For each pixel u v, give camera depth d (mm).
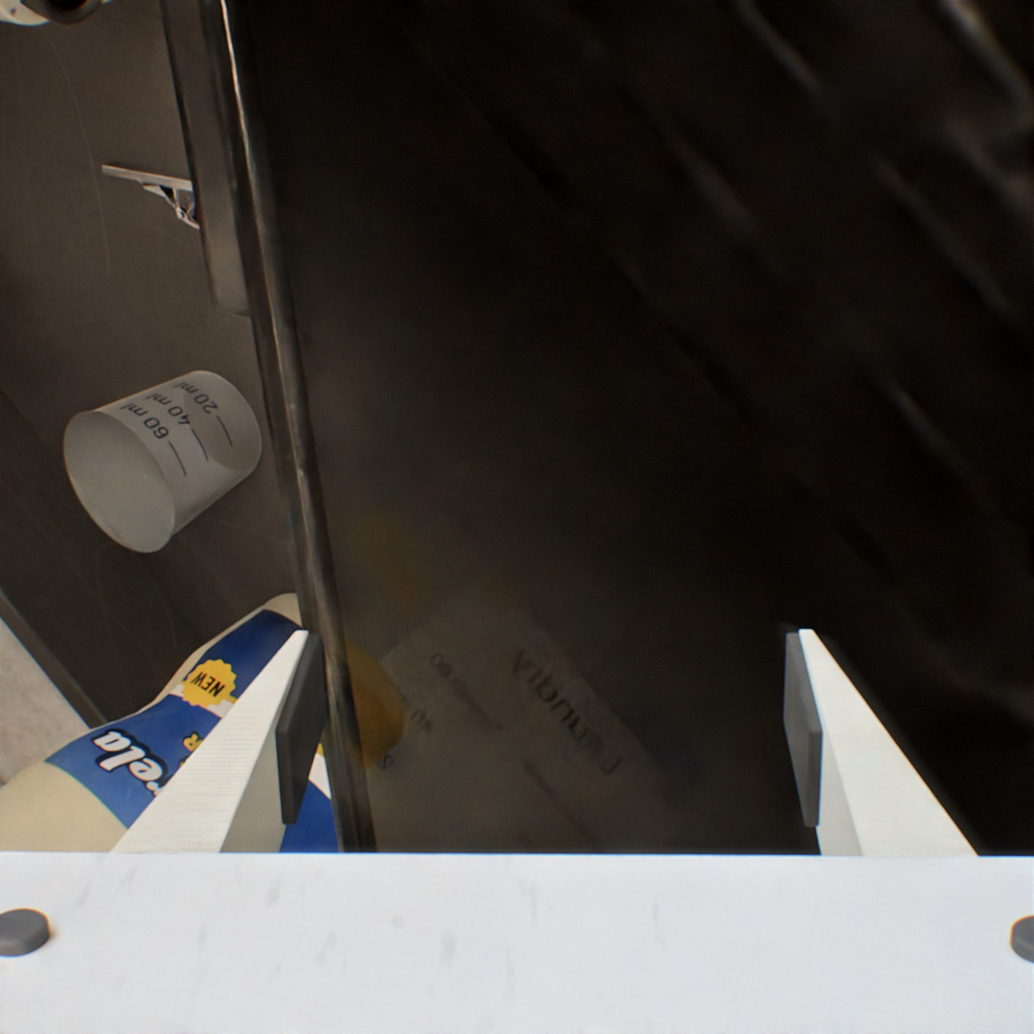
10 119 673
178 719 631
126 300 679
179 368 678
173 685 650
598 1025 160
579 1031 160
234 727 250
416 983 167
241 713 254
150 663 730
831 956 169
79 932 176
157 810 227
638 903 178
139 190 645
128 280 673
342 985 167
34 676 722
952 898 177
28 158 677
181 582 741
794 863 184
